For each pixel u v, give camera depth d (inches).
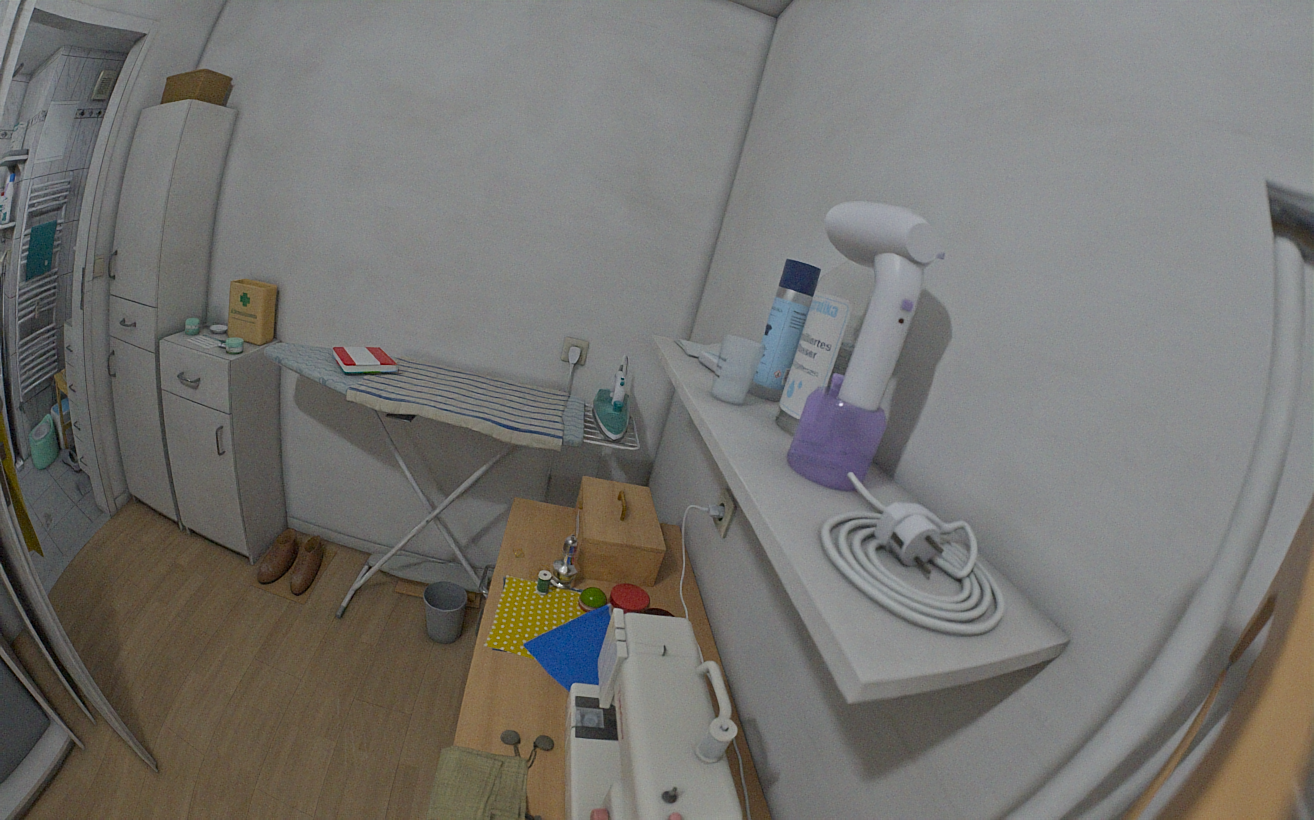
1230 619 3.08
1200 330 6.64
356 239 54.16
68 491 33.22
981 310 16.23
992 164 15.98
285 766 27.99
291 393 58.56
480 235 56.54
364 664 47.17
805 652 22.26
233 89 43.22
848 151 29.28
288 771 27.62
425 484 65.31
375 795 30.83
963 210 17.79
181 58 33.64
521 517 42.91
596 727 21.20
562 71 51.63
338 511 64.82
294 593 51.83
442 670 51.40
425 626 57.52
